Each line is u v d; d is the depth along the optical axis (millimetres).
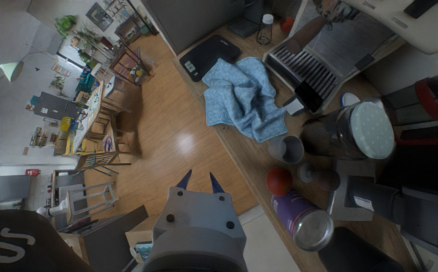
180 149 1236
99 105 1005
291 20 237
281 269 179
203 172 1059
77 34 1839
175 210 58
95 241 403
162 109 1534
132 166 1409
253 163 217
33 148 1091
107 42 2617
